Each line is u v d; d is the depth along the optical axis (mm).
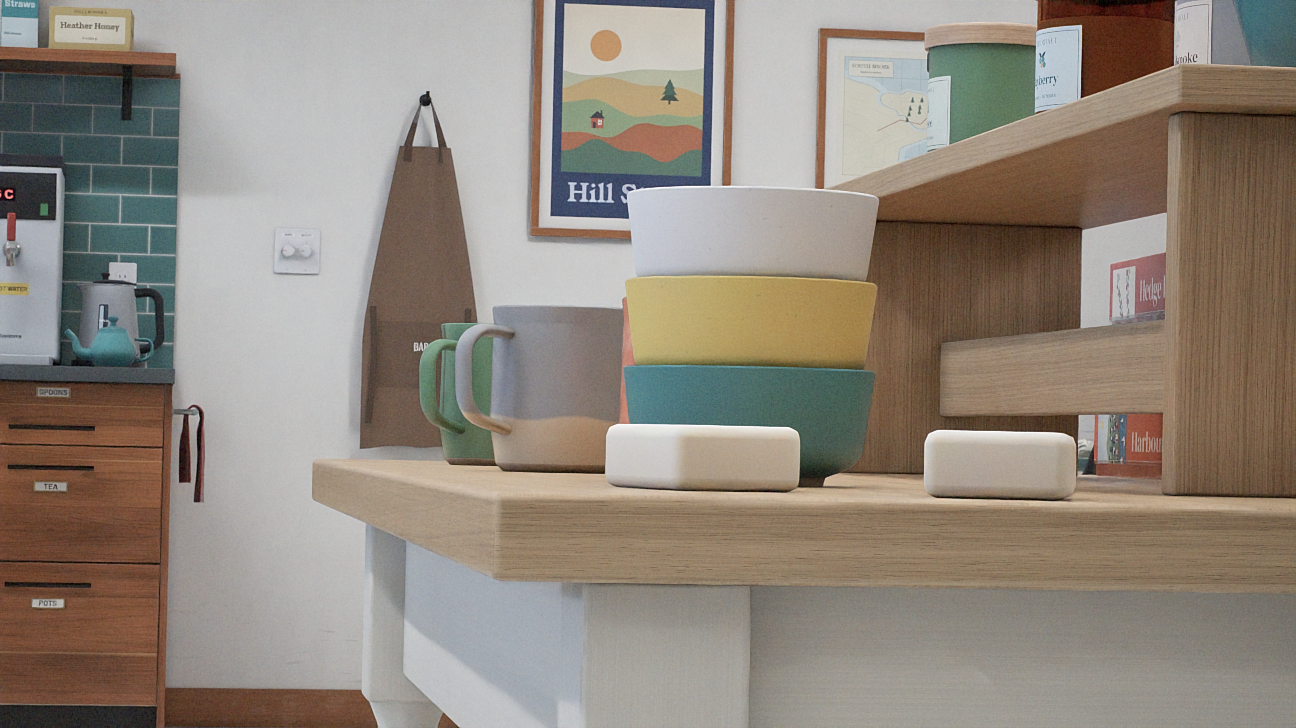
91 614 7870
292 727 8525
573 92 8657
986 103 2077
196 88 8523
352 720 8548
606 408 1858
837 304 1489
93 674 7869
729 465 1313
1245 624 1297
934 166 1911
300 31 8565
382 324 8545
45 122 8456
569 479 1584
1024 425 2282
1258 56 1552
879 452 2266
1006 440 1269
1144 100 1509
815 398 1482
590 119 8662
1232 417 1492
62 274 8456
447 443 2197
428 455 8596
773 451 1319
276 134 8551
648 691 1236
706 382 1477
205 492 8509
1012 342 2084
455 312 8574
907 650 1277
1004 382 2101
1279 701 1298
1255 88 1464
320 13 8573
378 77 8593
